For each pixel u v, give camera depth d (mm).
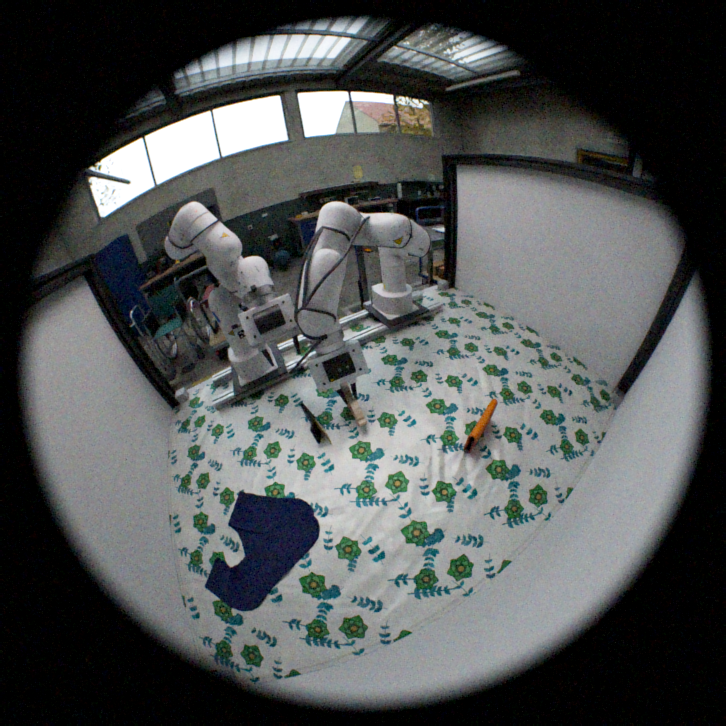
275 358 732
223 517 401
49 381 176
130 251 2664
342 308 2666
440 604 251
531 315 716
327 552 349
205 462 509
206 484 462
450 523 362
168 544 321
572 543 159
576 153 2192
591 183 306
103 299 376
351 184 4237
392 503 410
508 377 595
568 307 565
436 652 124
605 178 253
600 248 383
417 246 549
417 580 293
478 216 718
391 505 408
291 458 508
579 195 358
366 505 414
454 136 4228
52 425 162
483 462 439
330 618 250
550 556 179
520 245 630
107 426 317
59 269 196
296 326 515
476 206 700
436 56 1593
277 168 3395
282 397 653
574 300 535
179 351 2585
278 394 664
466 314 844
